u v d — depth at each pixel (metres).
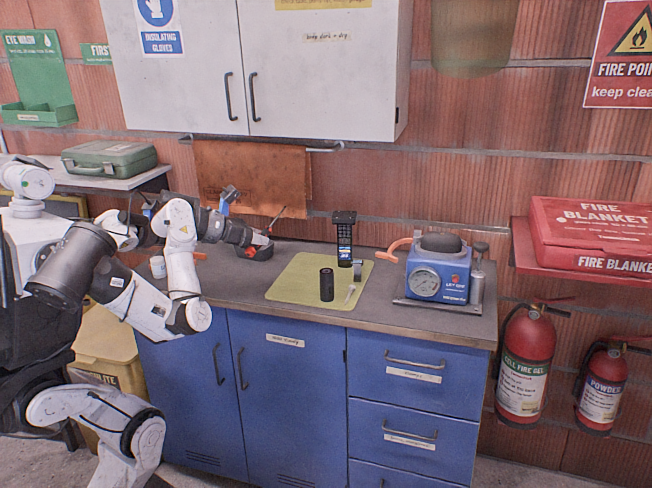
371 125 1.261
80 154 1.628
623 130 1.305
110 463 1.392
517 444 1.863
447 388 1.301
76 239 0.895
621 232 1.182
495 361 1.633
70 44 1.697
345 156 1.569
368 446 1.487
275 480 1.697
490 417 1.846
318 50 1.220
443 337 1.221
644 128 1.289
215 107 1.373
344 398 1.431
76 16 1.644
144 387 1.759
